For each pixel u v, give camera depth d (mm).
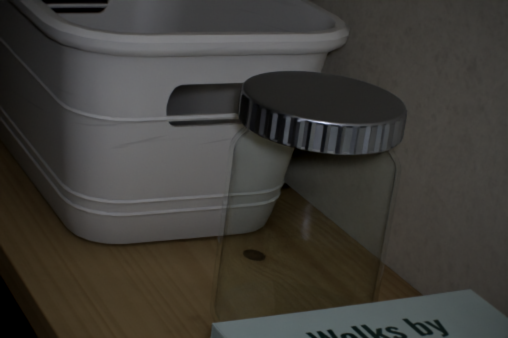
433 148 649
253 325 504
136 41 598
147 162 648
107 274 638
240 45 624
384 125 547
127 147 638
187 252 677
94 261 651
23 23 684
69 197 664
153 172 653
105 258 656
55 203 689
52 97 651
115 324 588
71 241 671
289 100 557
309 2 717
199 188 672
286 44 636
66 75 627
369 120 544
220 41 618
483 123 609
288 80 588
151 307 610
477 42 609
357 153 544
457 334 517
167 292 628
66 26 603
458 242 633
